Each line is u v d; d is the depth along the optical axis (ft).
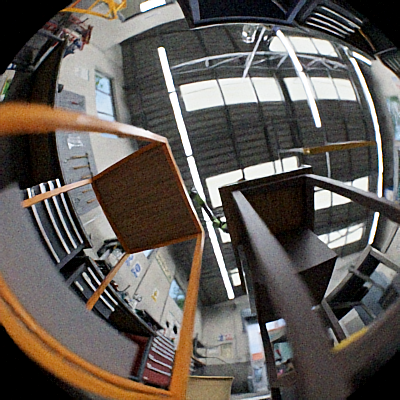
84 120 0.585
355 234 14.485
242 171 12.802
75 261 2.845
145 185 2.425
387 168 9.543
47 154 2.183
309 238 2.057
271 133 12.612
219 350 10.147
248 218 1.290
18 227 0.273
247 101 11.555
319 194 14.470
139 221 2.633
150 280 8.257
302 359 0.204
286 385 0.232
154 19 4.099
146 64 9.133
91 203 5.347
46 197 1.263
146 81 9.307
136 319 3.554
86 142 5.319
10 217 0.230
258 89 11.327
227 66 9.906
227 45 9.619
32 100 1.553
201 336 12.060
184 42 8.908
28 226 0.339
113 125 0.886
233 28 8.773
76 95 4.177
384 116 7.407
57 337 0.197
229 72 10.629
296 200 2.382
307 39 7.628
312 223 2.508
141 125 10.757
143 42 8.141
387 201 0.664
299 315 0.376
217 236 14.046
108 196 2.505
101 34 3.369
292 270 0.607
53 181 2.176
